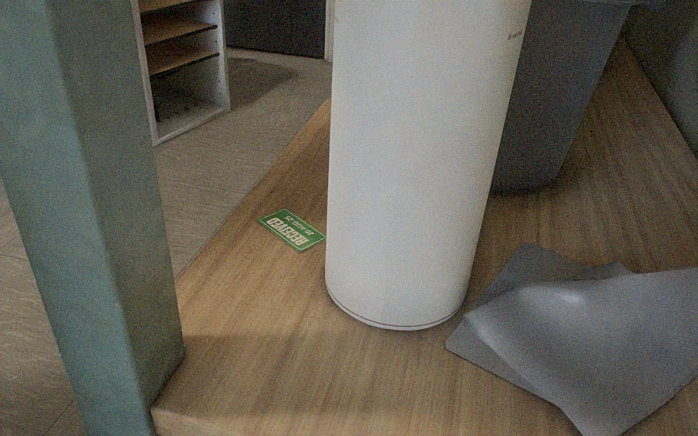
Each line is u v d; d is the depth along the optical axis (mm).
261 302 485
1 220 961
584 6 523
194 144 1237
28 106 266
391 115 361
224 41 1303
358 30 348
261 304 483
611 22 553
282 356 434
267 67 1703
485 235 586
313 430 379
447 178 383
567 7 520
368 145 381
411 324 457
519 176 645
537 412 399
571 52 552
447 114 355
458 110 355
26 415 636
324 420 386
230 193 1066
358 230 422
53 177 287
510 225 604
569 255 561
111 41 277
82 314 342
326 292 499
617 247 577
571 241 583
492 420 391
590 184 689
